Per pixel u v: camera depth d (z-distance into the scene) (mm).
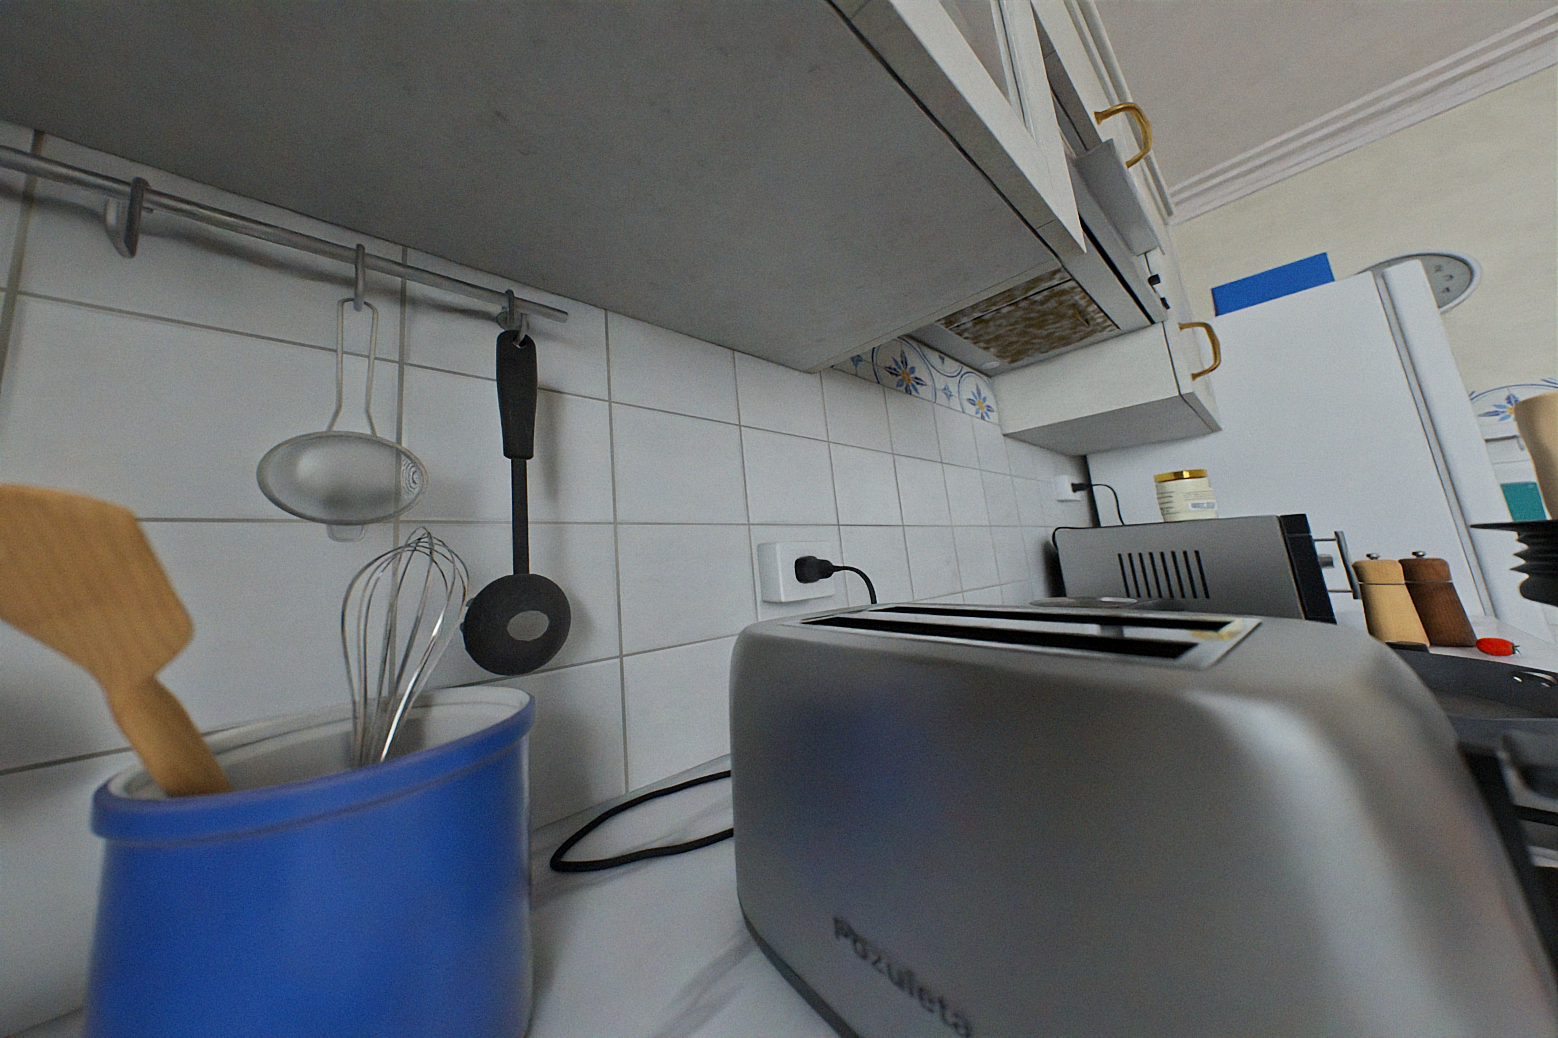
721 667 473
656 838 321
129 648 121
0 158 220
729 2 213
